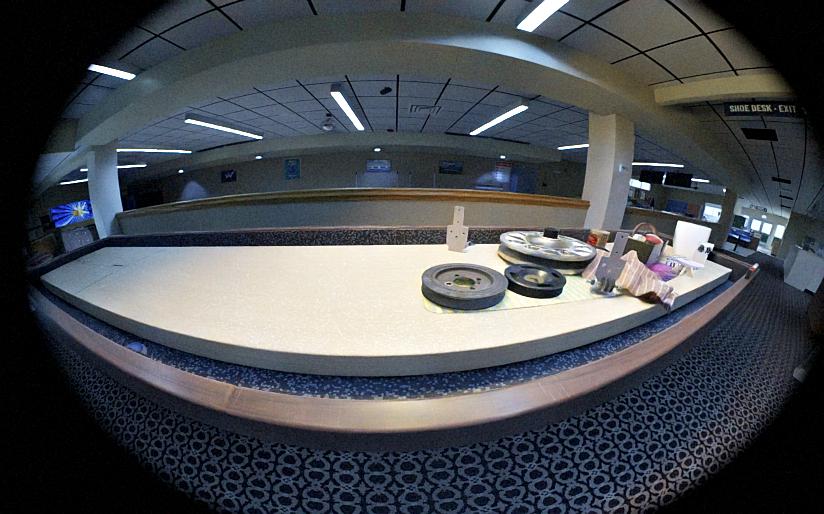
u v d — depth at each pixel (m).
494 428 0.139
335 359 0.244
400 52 1.011
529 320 0.332
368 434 0.108
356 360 0.249
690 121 1.301
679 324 0.206
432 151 6.533
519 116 3.242
